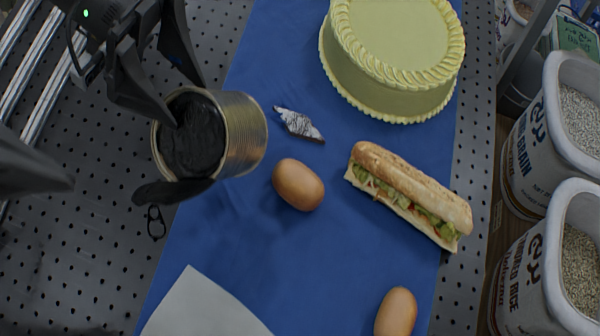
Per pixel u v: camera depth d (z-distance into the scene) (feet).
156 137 1.863
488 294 3.581
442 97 2.315
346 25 2.288
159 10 1.661
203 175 1.778
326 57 2.481
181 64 1.843
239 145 1.797
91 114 2.462
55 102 2.506
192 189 1.586
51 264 2.155
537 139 3.232
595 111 3.176
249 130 1.871
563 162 2.987
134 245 2.177
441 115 2.372
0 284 2.123
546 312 2.628
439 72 2.167
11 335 2.026
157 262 2.142
